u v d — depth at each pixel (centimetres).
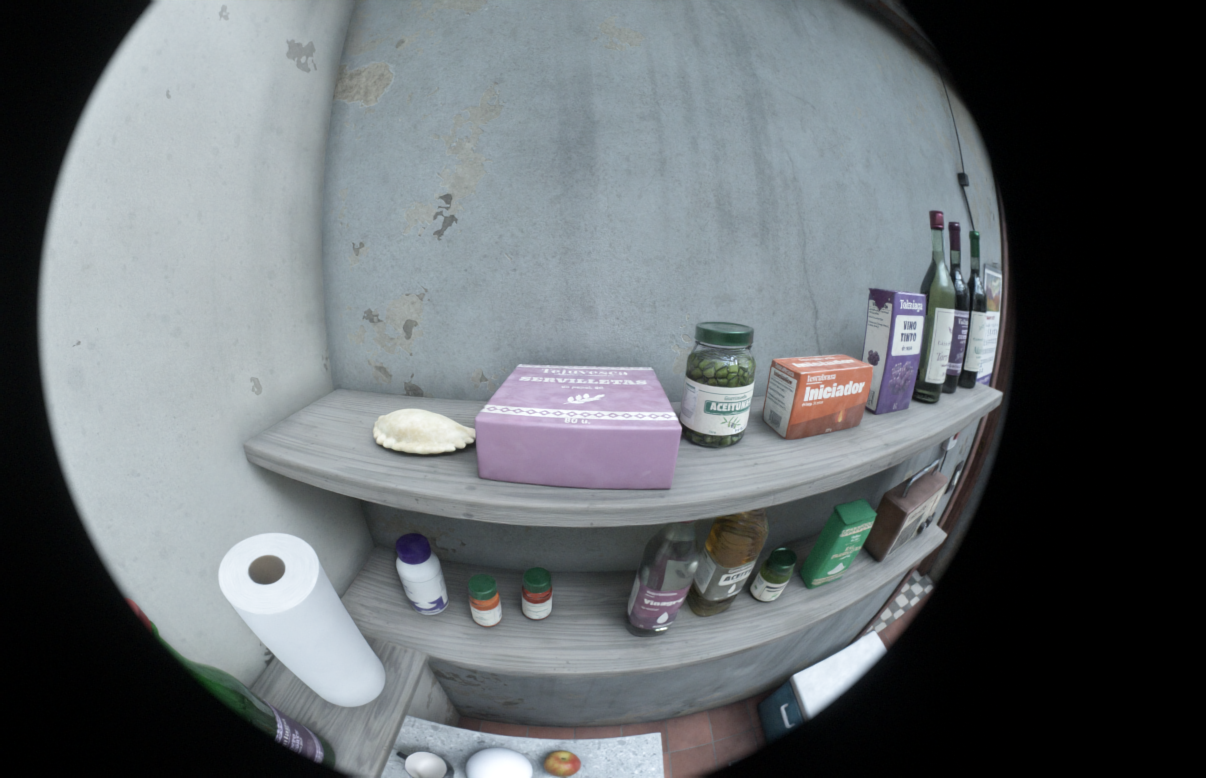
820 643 49.4
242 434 29.0
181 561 14.7
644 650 30.5
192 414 22.1
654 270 41.1
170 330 20.1
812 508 42.9
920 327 24.2
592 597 42.8
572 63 37.9
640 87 37.4
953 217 29.1
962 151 24.1
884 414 27.0
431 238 43.6
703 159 38.0
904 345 25.3
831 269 37.4
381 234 44.3
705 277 40.4
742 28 33.0
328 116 42.2
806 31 30.4
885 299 27.1
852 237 36.0
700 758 33.8
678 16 34.4
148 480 14.5
